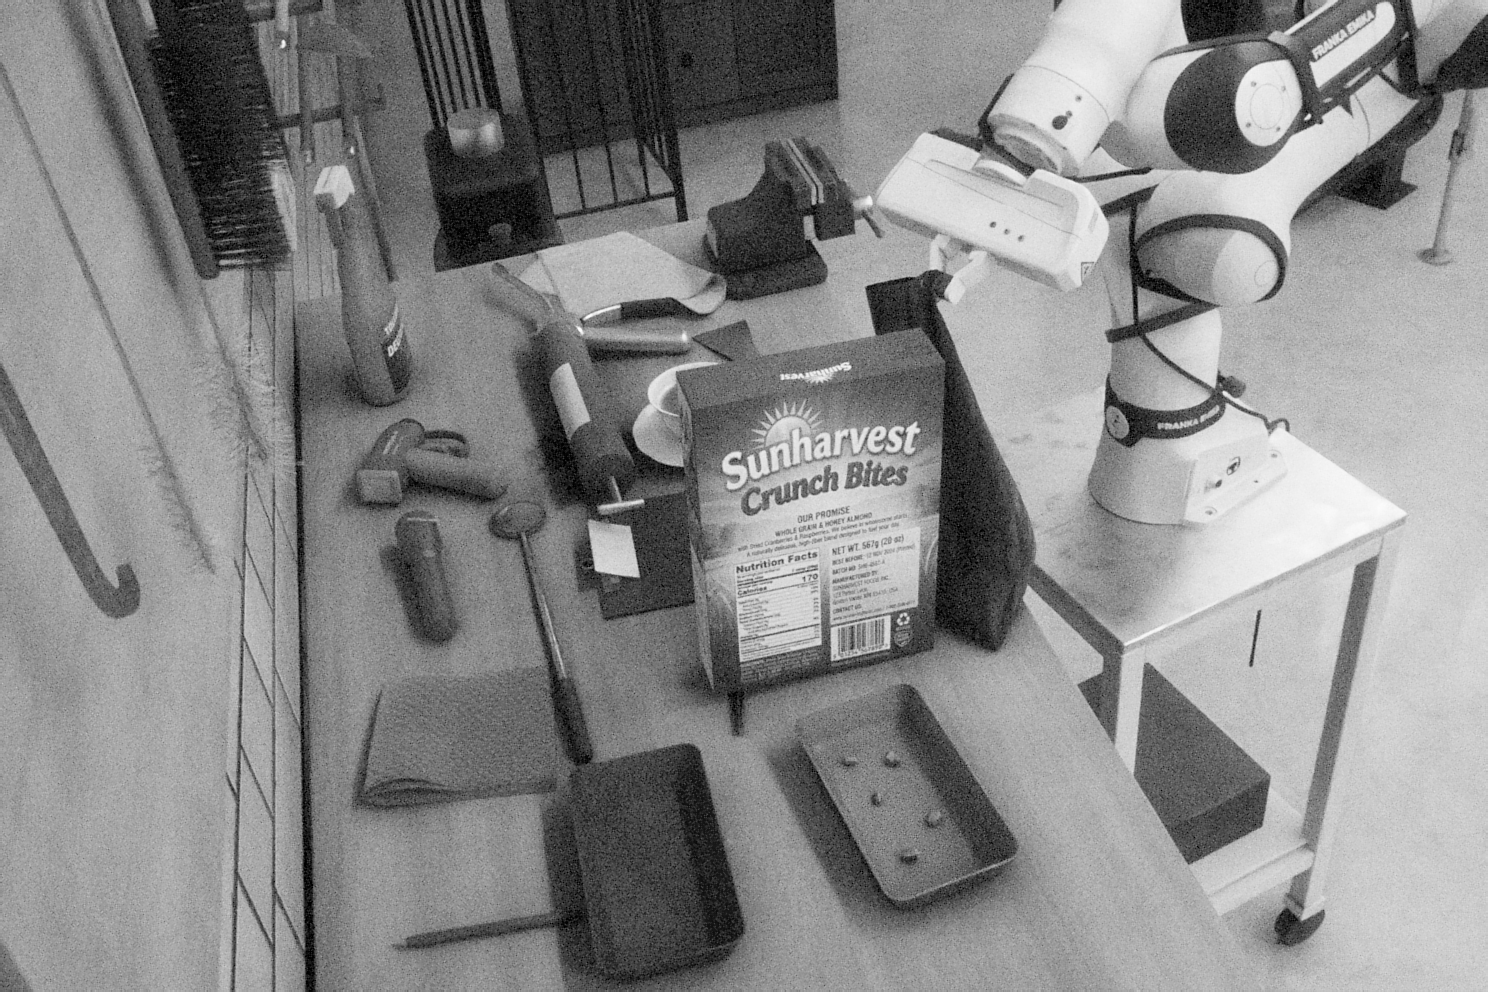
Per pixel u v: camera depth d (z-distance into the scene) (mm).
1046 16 4821
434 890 1167
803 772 1225
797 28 4296
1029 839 1150
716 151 4267
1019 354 3297
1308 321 3287
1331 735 1826
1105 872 1119
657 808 1207
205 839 869
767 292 1832
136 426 930
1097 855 1132
